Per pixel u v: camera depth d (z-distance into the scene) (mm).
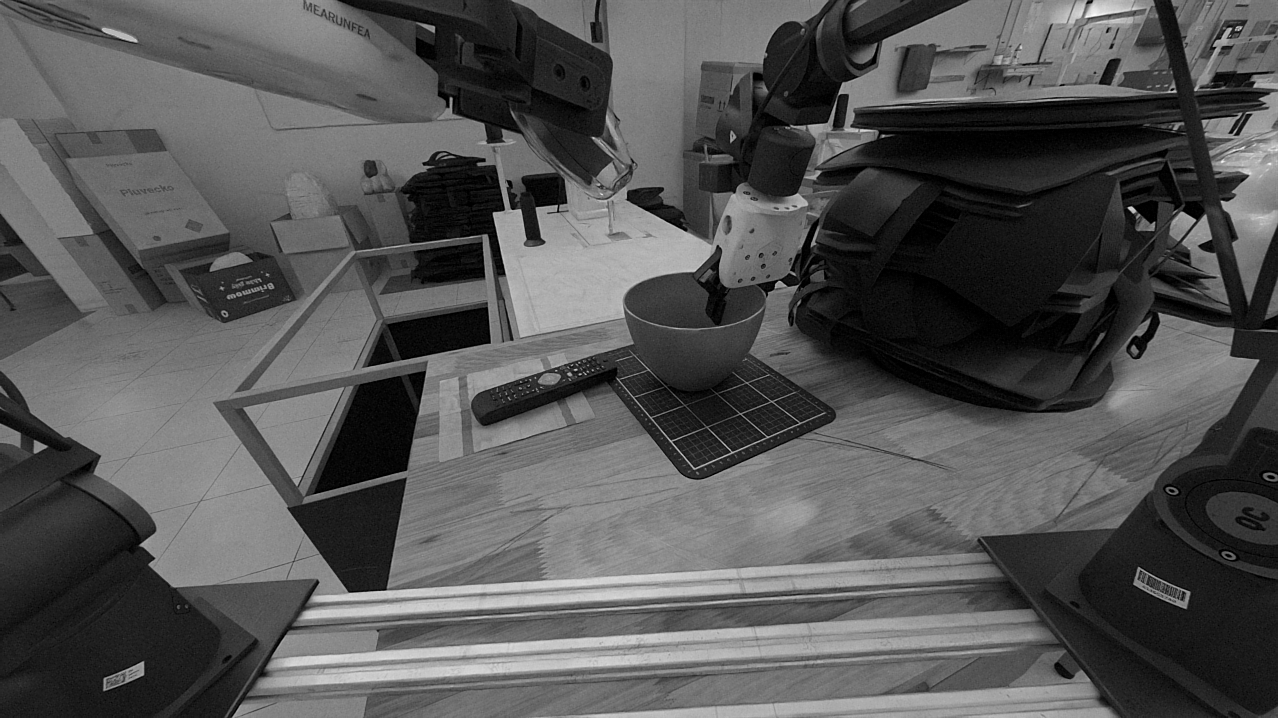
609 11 3436
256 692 274
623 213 1571
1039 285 393
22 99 2689
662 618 319
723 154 3630
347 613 313
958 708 250
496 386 601
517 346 706
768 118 429
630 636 290
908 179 474
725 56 3996
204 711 259
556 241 1274
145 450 1708
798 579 319
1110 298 460
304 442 1702
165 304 3176
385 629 322
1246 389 199
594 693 280
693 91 4049
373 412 1259
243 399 654
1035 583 301
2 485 205
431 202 3023
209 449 1693
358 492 796
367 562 882
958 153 452
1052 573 307
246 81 139
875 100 4728
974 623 287
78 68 2742
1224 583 223
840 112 1848
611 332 733
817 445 469
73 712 227
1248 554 205
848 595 319
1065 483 408
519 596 321
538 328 759
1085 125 384
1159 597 246
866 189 501
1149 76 5521
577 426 518
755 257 486
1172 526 227
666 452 468
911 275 496
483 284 3211
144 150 2816
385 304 2955
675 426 505
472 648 288
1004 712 245
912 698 252
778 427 494
